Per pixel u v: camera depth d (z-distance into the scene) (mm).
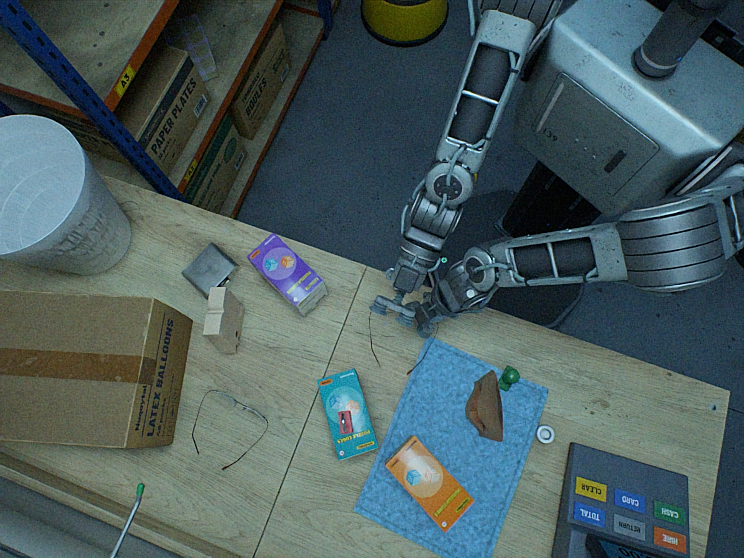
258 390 1045
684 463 985
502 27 585
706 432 1002
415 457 891
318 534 962
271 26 1975
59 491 930
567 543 881
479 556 941
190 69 1499
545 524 958
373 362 1057
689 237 515
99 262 1073
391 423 1016
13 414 845
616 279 594
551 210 1476
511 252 713
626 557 824
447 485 876
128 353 872
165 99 1435
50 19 1227
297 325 1085
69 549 724
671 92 758
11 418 844
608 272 595
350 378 940
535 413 1015
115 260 1122
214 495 986
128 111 1401
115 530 906
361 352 1064
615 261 585
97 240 999
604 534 893
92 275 1129
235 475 997
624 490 936
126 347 875
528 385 1032
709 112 746
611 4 810
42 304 902
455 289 829
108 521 913
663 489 939
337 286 1109
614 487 938
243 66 1715
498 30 588
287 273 1004
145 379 881
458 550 945
